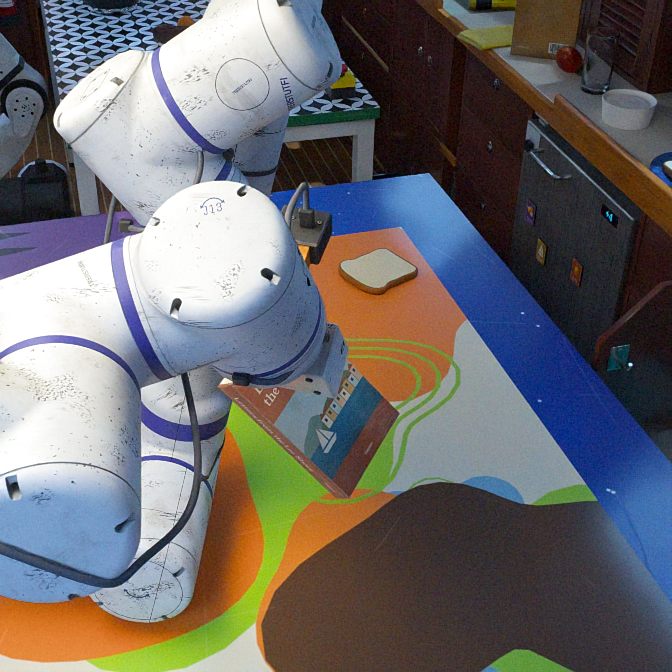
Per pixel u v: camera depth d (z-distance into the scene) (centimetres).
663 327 176.9
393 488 136.4
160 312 64.9
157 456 119.6
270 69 80.3
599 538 129.7
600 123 225.3
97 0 328.1
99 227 192.4
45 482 52.4
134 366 65.5
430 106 328.4
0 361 61.3
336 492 102.3
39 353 60.5
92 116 83.1
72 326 63.2
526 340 164.8
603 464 141.2
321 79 81.8
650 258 204.5
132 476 56.8
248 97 81.8
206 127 83.5
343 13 407.2
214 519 131.4
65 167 404.8
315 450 100.0
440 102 319.4
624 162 205.3
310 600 120.9
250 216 64.7
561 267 239.6
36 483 52.3
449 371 157.5
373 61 378.8
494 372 157.4
